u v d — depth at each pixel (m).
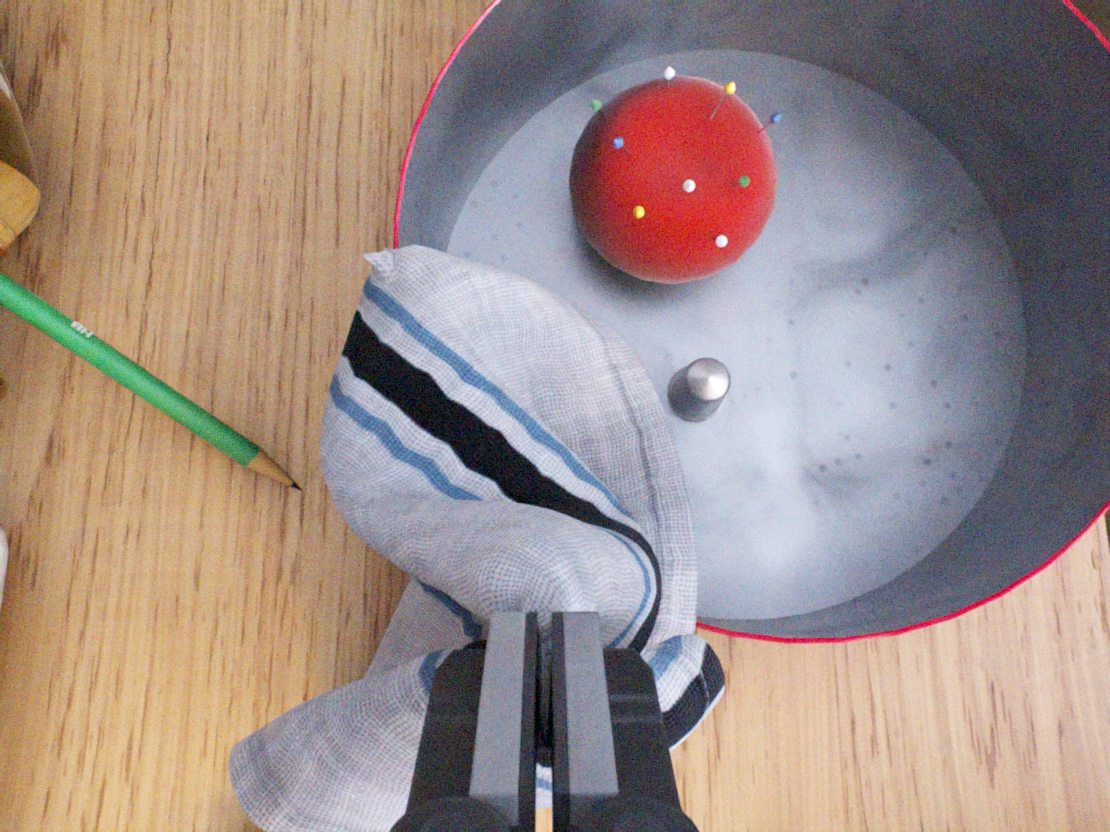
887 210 0.276
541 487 0.191
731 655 0.253
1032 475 0.237
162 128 0.282
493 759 0.091
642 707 0.106
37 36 0.287
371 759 0.145
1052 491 0.220
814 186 0.277
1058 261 0.251
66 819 0.243
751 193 0.236
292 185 0.279
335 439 0.192
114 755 0.246
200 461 0.262
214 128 0.282
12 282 0.226
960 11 0.238
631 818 0.081
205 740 0.247
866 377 0.265
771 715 0.250
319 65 0.287
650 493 0.204
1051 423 0.242
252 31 0.289
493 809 0.083
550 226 0.273
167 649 0.251
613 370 0.216
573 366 0.214
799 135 0.280
